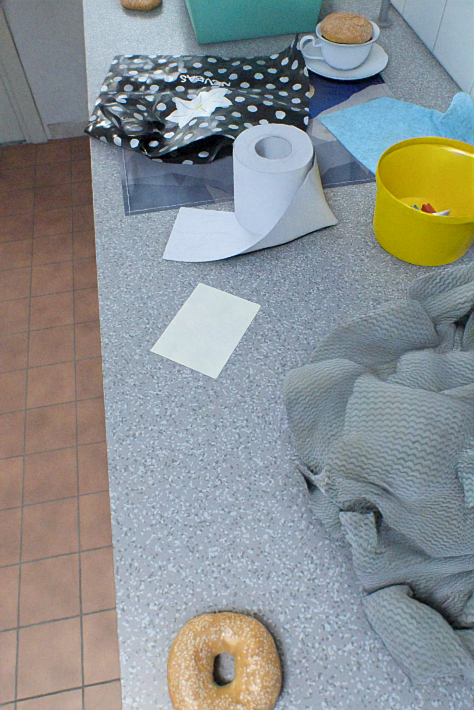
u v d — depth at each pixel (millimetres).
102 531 1377
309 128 824
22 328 1758
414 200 717
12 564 1334
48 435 1535
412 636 355
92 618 1261
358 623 433
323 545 469
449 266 655
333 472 433
